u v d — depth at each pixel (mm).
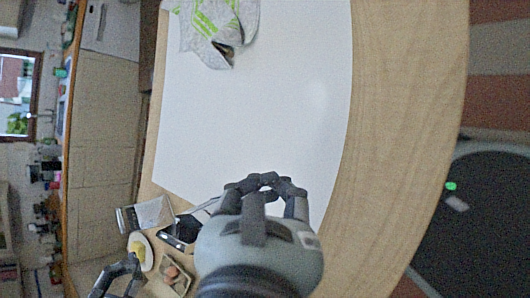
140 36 1400
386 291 126
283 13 303
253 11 365
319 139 262
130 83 1848
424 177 115
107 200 1941
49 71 1965
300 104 295
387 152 160
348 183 210
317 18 242
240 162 423
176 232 396
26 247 2124
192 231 356
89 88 1649
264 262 69
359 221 184
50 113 2057
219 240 101
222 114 475
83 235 1864
